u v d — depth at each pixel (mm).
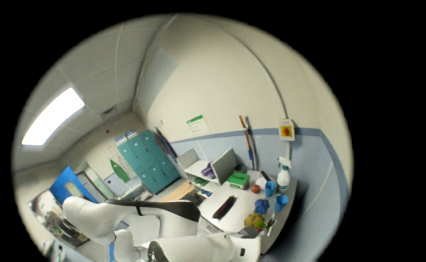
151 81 946
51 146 729
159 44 309
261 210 373
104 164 2235
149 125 2176
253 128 545
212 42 167
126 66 587
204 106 742
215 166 752
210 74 446
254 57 135
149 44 309
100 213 157
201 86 590
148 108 1632
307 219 137
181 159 1328
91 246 1231
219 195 665
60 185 943
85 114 1042
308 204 207
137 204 199
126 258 234
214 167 748
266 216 337
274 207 336
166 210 200
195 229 190
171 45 300
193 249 101
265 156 592
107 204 181
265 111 389
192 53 332
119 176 2428
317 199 120
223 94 526
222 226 435
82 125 1266
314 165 232
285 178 329
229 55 223
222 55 248
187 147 1507
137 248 379
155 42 275
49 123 368
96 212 154
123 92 1233
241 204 502
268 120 413
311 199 189
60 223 93
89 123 1432
